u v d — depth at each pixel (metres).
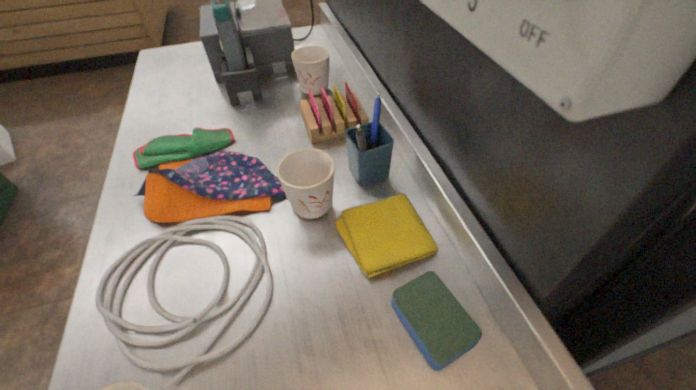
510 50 0.227
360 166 0.531
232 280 0.460
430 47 0.471
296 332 0.411
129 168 0.614
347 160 0.618
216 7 0.617
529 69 0.215
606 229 0.269
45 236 1.609
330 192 0.499
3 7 2.248
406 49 0.547
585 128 0.265
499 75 0.347
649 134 0.221
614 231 0.275
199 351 0.392
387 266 0.455
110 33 2.530
